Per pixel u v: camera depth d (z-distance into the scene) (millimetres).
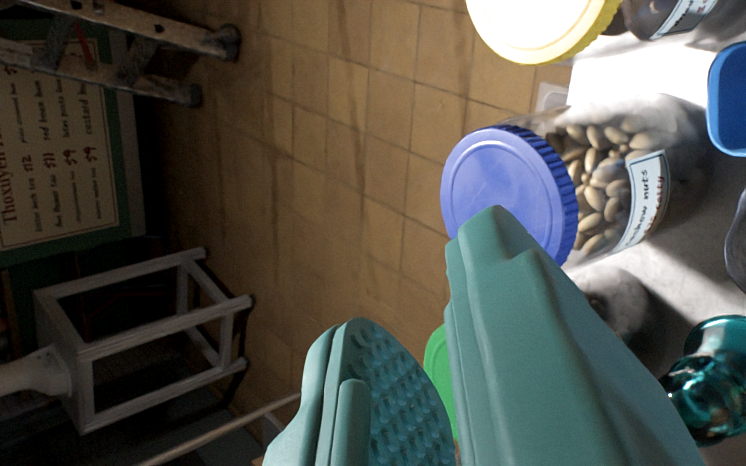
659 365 618
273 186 2720
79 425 2790
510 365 76
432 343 570
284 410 3082
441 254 2070
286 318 2883
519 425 68
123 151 3354
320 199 2492
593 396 65
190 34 2574
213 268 3311
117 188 3401
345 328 120
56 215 3261
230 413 3541
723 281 559
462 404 80
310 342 2778
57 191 3226
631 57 573
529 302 83
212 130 2996
